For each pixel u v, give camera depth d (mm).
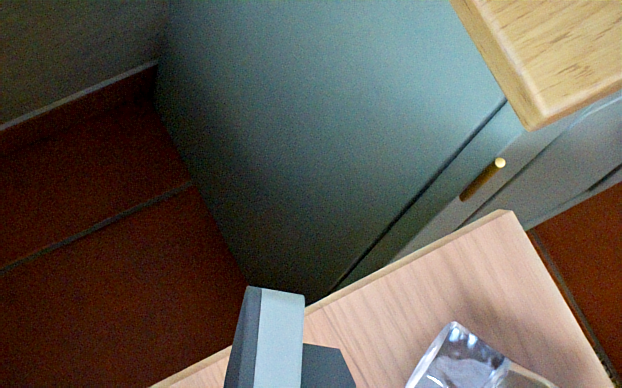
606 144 967
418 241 906
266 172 1125
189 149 1349
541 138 731
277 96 1005
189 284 1363
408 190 841
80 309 1333
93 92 1325
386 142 840
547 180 992
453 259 591
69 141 1386
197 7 1098
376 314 577
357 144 890
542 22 638
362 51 810
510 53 631
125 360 1326
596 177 1200
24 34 1116
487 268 593
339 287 1082
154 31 1267
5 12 1056
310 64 906
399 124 807
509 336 585
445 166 784
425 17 708
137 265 1359
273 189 1128
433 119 757
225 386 154
